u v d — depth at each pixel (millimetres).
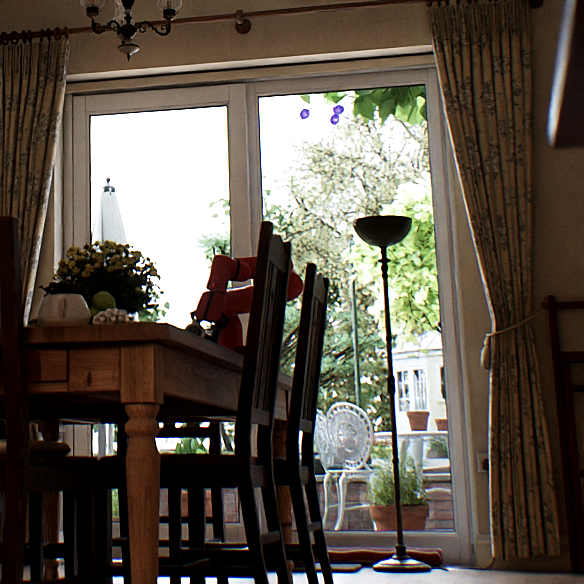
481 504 6461
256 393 3981
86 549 3526
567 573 6080
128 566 3843
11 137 7366
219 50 7325
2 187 7331
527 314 6493
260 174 7355
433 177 7100
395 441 6426
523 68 6756
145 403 3295
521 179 6622
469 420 6713
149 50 7429
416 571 6183
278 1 7302
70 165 7565
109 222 9776
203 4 7409
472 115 6760
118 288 4693
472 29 6883
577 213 6652
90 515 3543
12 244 3283
